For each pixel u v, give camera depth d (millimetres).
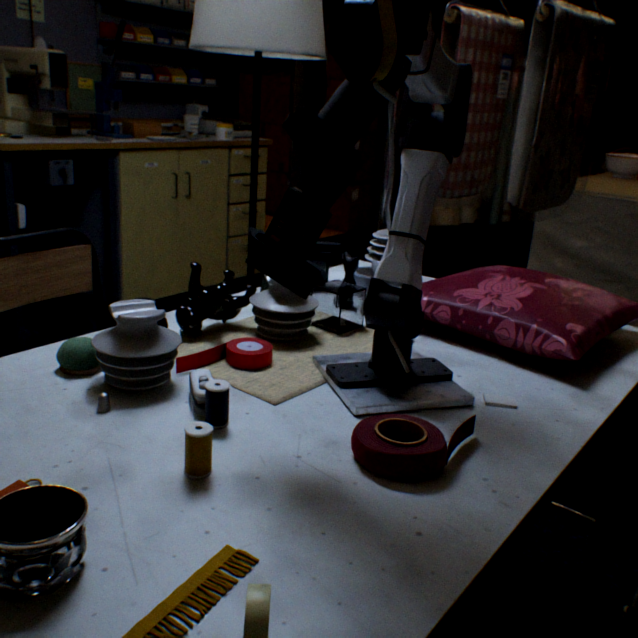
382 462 808
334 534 710
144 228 3506
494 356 1236
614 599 1844
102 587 617
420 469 807
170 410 946
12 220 2953
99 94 3429
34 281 1671
